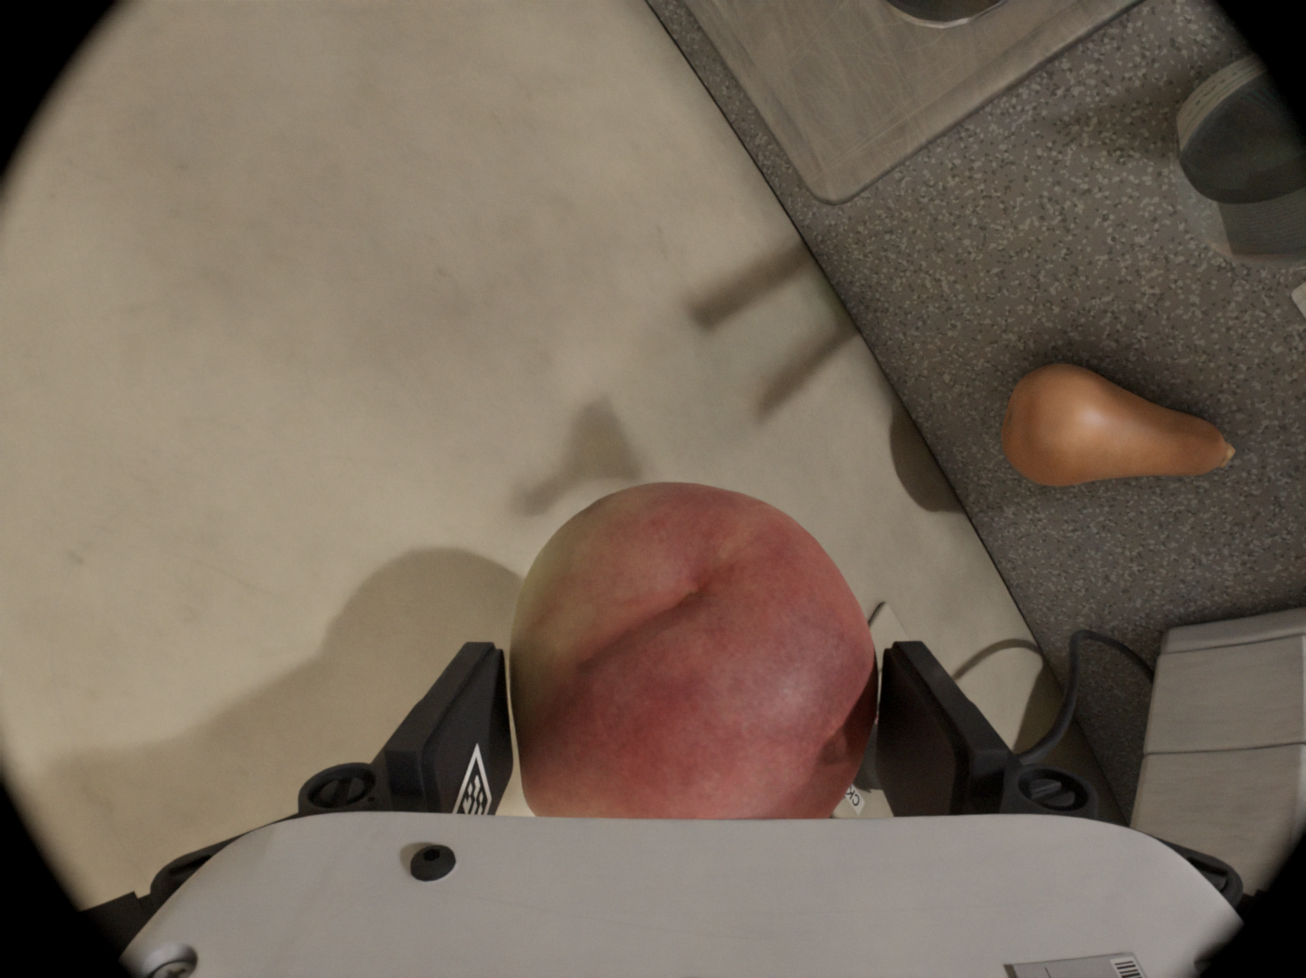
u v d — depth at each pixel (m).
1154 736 0.324
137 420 0.175
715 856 0.054
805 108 0.370
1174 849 0.073
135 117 0.192
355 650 0.196
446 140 0.270
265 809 0.169
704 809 0.099
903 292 0.396
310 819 0.059
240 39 0.222
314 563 0.196
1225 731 0.296
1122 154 0.287
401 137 0.256
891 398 0.431
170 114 0.200
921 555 0.401
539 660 0.116
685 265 0.341
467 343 0.250
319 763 0.181
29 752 0.136
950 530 0.431
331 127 0.238
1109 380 0.346
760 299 0.373
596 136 0.328
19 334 0.158
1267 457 0.309
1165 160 0.276
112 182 0.184
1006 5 0.281
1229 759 0.281
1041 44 0.280
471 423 0.242
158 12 0.203
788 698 0.102
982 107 0.315
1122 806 0.488
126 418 0.173
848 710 0.109
